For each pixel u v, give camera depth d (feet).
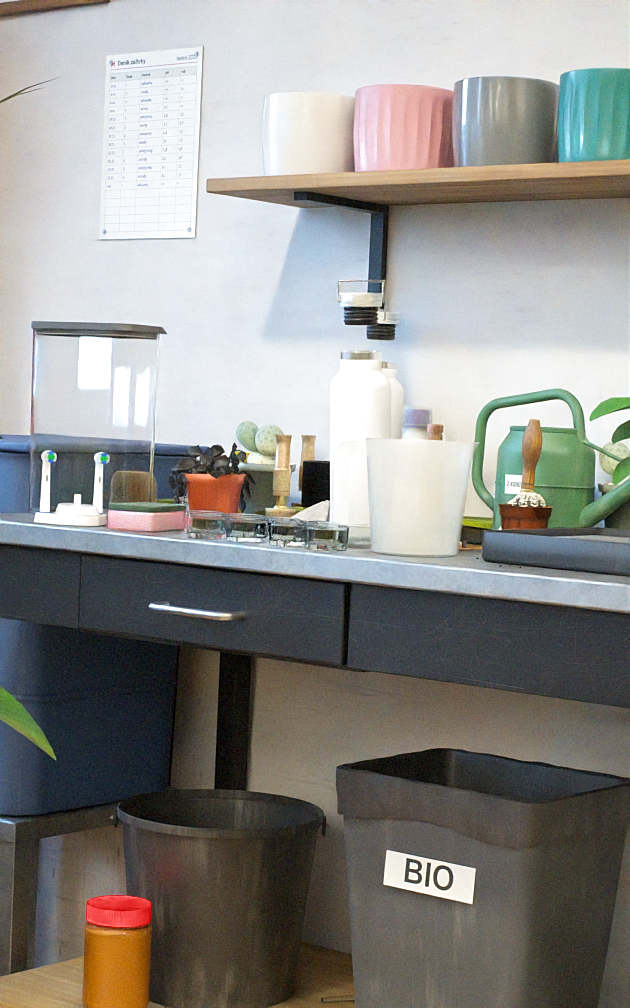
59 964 9.573
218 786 10.356
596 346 9.139
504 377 9.444
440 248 9.657
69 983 9.271
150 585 8.254
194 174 10.598
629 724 9.060
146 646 10.155
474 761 8.824
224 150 10.484
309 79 10.133
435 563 7.322
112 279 10.989
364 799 8.233
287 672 10.271
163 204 10.736
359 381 8.052
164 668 10.270
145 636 8.276
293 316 10.216
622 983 9.100
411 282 9.764
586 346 9.171
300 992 9.294
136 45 10.856
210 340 10.560
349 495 8.103
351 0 9.964
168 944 8.930
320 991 9.325
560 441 8.705
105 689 9.946
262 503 9.559
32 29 11.344
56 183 11.243
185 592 8.136
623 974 9.096
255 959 8.943
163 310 10.762
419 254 9.733
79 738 9.850
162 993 8.982
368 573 7.462
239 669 10.291
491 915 7.915
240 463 9.562
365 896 8.298
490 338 9.489
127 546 8.212
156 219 10.768
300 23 10.163
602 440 9.126
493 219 9.470
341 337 10.030
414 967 8.174
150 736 10.235
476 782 8.806
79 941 11.211
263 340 10.339
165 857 8.878
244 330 10.417
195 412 10.631
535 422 8.499
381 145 9.140
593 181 8.453
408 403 9.785
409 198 9.456
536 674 7.137
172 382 10.729
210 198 10.547
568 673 7.056
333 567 7.562
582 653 7.020
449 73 9.612
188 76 10.615
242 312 10.423
